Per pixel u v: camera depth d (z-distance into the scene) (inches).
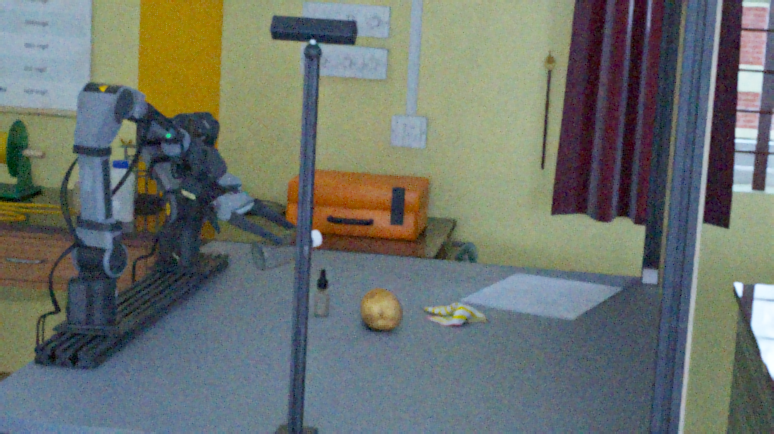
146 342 112.34
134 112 109.35
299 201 89.70
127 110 108.50
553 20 173.47
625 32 166.69
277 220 119.91
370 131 178.32
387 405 100.27
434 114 177.00
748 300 125.27
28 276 162.94
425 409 99.87
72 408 95.94
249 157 180.74
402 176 172.41
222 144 180.91
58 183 184.38
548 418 99.42
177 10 178.95
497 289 135.77
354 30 87.53
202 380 103.55
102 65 181.29
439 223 174.95
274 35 88.44
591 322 126.19
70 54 180.77
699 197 85.02
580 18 169.15
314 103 88.62
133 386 101.30
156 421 94.32
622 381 109.10
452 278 140.04
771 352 108.79
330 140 179.12
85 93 108.33
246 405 98.57
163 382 102.58
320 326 119.87
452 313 125.08
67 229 160.26
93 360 105.07
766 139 173.52
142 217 168.38
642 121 168.23
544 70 174.52
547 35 173.83
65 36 180.50
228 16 178.34
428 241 163.86
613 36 166.93
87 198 108.60
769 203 173.58
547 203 176.93
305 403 99.70
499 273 143.37
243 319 120.70
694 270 85.67
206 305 124.59
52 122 183.25
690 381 178.08
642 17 170.49
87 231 109.37
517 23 174.06
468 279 140.00
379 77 175.33
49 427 93.11
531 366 111.71
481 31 174.75
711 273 175.73
